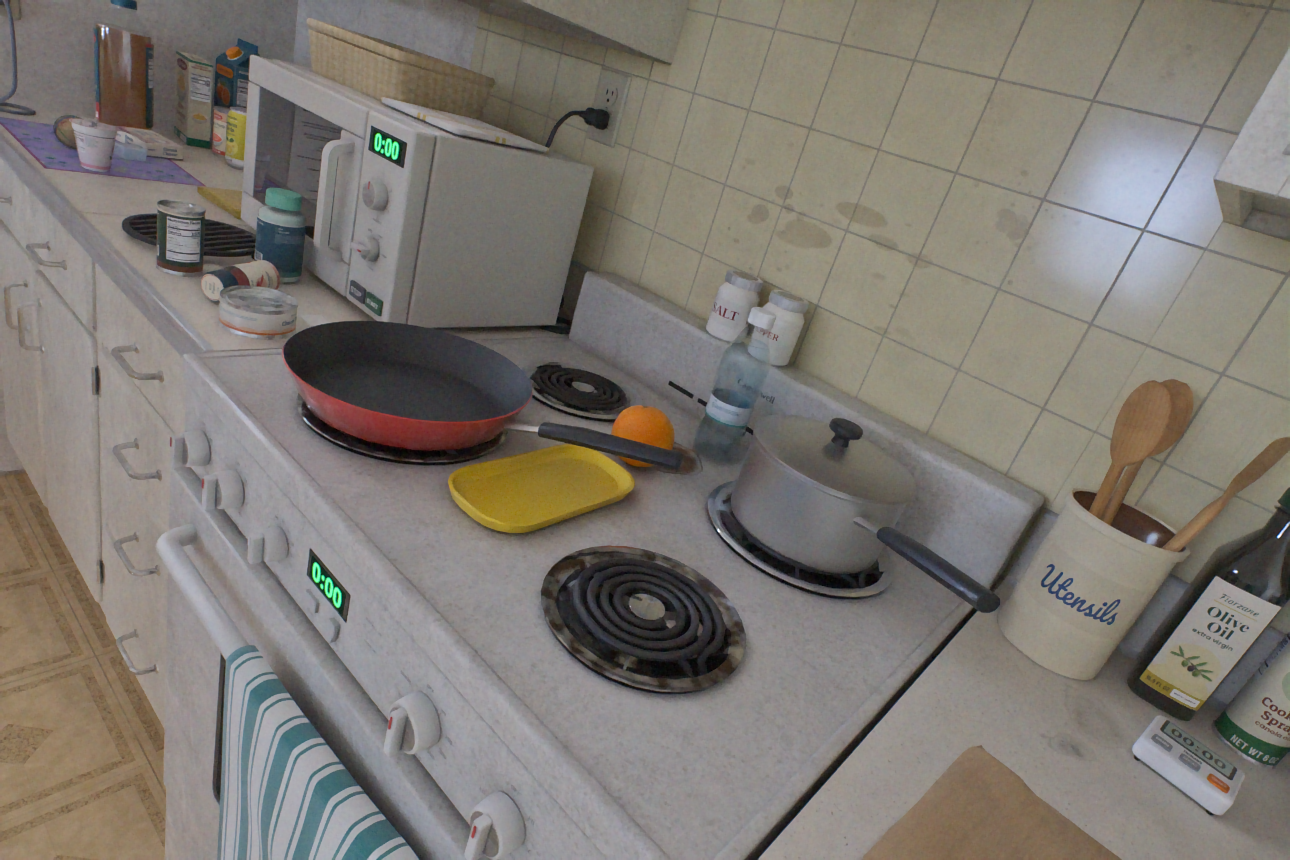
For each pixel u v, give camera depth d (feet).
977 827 1.618
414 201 3.009
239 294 2.896
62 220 3.592
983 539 2.719
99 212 3.571
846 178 3.138
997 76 2.714
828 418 3.057
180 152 4.881
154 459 3.422
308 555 2.150
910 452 2.852
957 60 2.794
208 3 5.439
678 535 2.459
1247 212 2.238
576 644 1.801
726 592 2.240
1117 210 2.534
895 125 2.976
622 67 3.831
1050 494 2.795
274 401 2.456
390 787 1.917
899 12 2.905
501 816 1.596
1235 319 2.370
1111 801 1.905
